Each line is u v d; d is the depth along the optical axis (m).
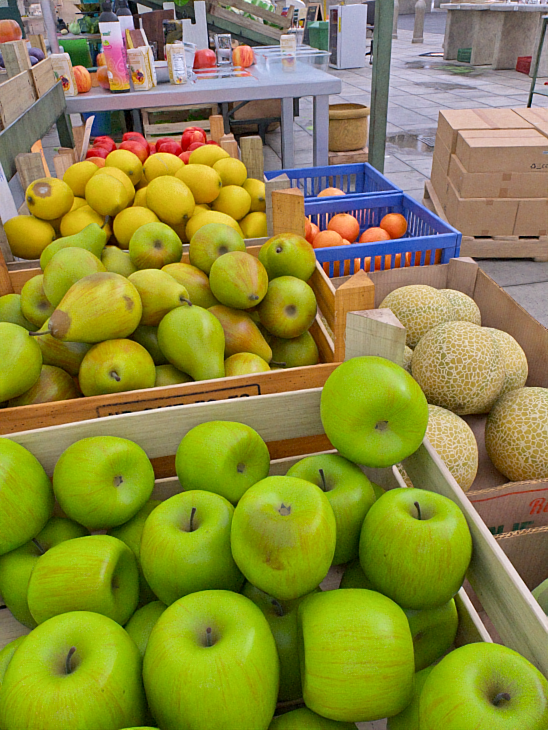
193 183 0.792
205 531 0.337
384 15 1.503
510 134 2.507
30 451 0.431
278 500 0.325
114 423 0.434
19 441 0.424
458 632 0.382
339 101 6.434
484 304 1.103
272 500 0.323
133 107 1.565
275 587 0.308
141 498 0.401
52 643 0.287
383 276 1.131
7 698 0.265
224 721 0.270
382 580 0.327
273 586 0.308
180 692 0.268
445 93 6.601
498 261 2.562
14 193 2.141
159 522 0.346
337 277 1.119
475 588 0.347
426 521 0.322
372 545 0.330
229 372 0.534
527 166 2.365
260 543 0.299
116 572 0.359
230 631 0.288
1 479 0.371
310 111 5.973
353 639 0.282
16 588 0.380
